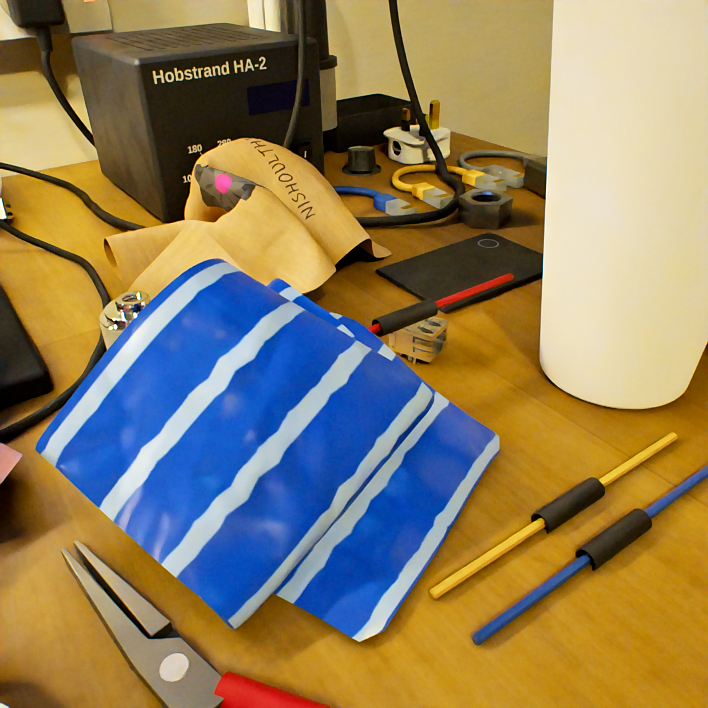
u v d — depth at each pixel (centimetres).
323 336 21.8
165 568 20.1
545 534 20.9
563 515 21.1
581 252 23.3
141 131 40.1
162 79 38.2
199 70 39.2
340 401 20.7
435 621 18.4
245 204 31.2
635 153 20.2
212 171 33.1
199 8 57.0
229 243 31.6
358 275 36.9
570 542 20.7
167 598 19.2
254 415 19.7
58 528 21.6
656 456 23.9
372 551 19.9
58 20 46.5
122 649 17.0
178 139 40.3
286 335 21.2
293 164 35.0
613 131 20.3
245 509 18.8
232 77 40.6
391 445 21.2
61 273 37.9
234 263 29.8
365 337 24.4
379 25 67.8
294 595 18.9
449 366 29.1
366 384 21.3
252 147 34.9
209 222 35.7
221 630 18.3
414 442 22.5
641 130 19.7
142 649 16.9
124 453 19.4
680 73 18.4
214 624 18.5
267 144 35.2
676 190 20.3
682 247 21.5
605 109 20.1
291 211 31.9
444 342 29.4
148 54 38.4
